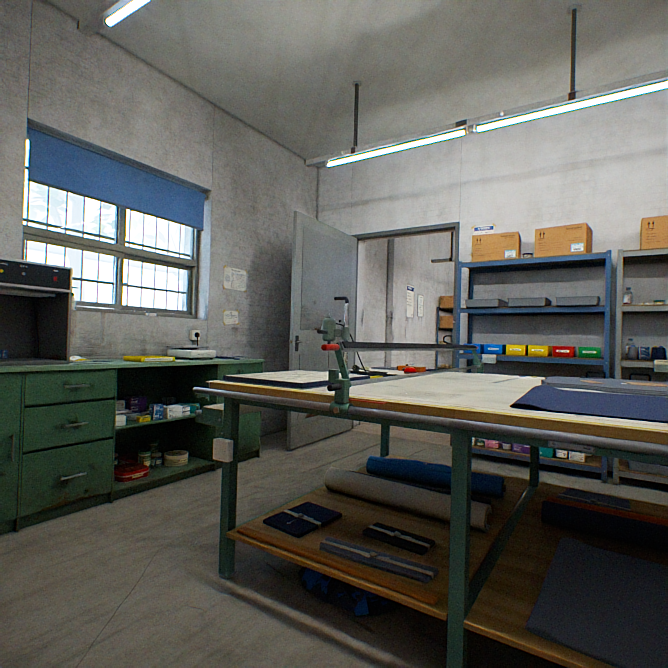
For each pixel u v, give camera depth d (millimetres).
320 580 1796
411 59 3290
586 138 3833
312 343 4312
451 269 9916
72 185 3021
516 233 3805
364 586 1485
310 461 3706
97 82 3103
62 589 1755
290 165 4957
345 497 2304
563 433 1087
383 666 1388
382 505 2206
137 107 3365
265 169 4605
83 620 1569
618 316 3322
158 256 3711
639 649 1194
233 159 4218
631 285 3625
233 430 1881
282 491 2957
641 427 1067
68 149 2995
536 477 2618
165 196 3647
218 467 3426
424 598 1393
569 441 1074
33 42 2759
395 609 1685
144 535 2249
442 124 4254
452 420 1237
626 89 2592
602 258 3588
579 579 1542
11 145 2668
